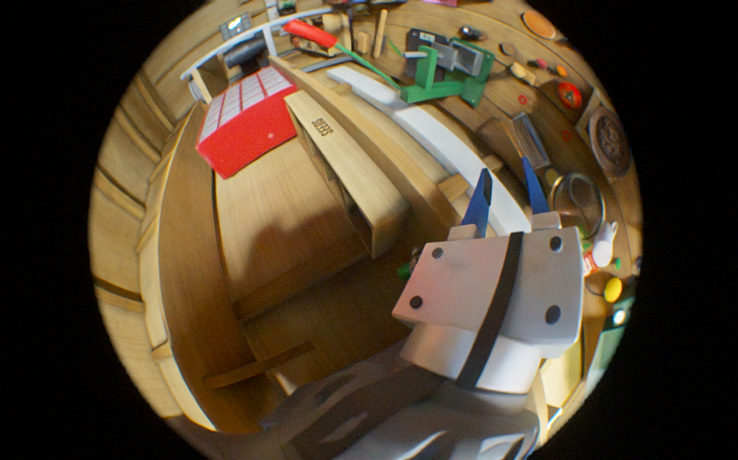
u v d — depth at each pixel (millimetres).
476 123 440
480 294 57
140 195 480
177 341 114
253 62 798
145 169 532
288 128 438
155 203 515
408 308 78
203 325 191
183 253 223
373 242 231
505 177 457
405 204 193
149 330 267
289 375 294
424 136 455
